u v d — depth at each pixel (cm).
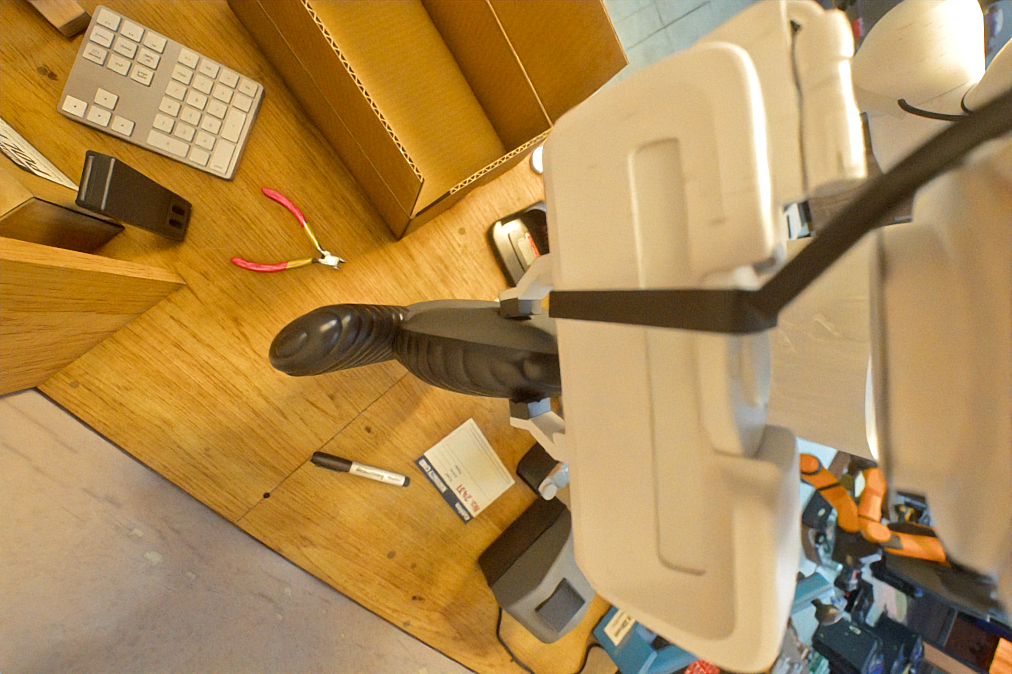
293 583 40.1
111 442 33.2
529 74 35.0
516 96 38.4
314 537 42.2
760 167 7.6
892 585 446.6
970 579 116.4
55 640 19.5
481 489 52.0
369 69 38.0
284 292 37.6
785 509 8.0
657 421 10.4
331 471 42.2
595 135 10.8
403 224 35.3
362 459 43.8
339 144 33.9
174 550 30.6
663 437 10.2
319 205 38.0
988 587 110.6
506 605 43.6
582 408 12.3
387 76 38.9
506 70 36.9
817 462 174.9
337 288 40.0
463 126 43.6
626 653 61.1
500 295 16.9
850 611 403.3
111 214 22.8
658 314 8.7
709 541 9.1
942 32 35.3
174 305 33.3
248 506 38.5
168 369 33.7
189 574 30.1
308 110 34.5
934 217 5.9
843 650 360.2
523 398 17.8
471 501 51.4
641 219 10.1
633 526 11.1
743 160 7.7
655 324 8.8
